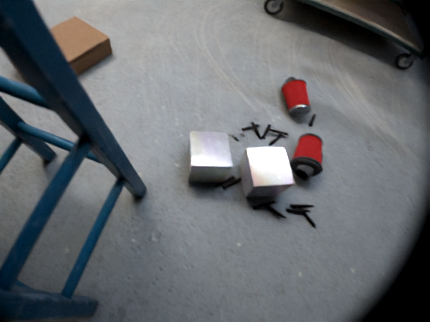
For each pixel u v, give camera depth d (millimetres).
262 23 1103
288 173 568
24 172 626
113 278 514
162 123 749
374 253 576
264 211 625
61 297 326
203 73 883
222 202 630
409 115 877
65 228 561
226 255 560
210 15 1097
